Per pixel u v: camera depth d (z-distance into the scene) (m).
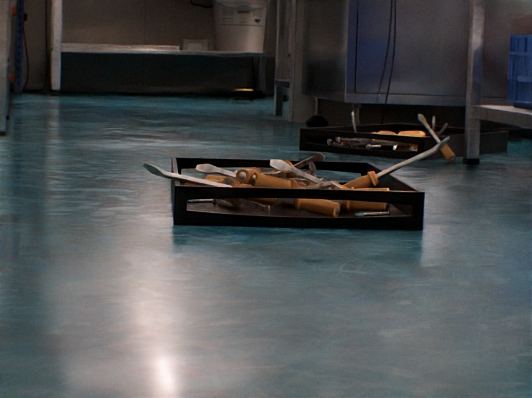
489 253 1.720
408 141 3.245
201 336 1.169
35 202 2.114
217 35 7.067
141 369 1.039
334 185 1.988
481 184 2.663
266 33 7.367
